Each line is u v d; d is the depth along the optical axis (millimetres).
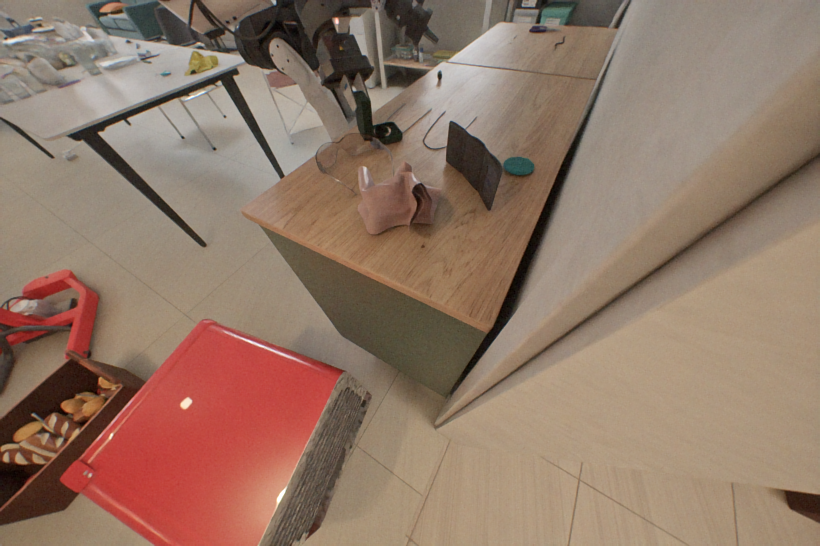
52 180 2193
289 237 440
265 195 489
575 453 219
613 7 2067
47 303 1312
